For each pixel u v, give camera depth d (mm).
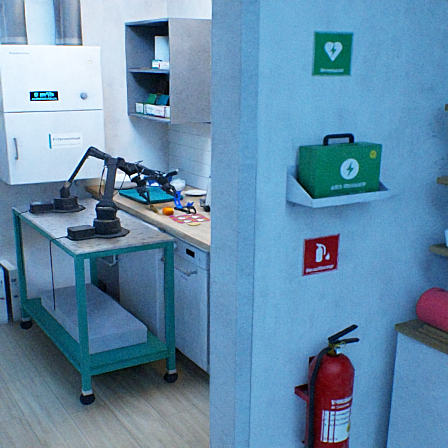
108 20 4164
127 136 4439
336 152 1938
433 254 2447
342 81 2017
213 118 1990
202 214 3592
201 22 3778
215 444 2315
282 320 2159
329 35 1944
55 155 3897
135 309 3864
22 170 3824
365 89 2071
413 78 2160
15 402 3163
